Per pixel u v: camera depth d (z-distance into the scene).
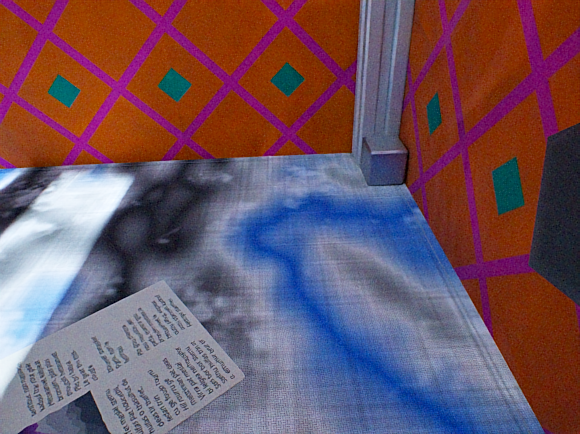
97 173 0.320
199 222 0.254
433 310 0.184
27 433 0.141
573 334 0.120
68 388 0.156
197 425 0.143
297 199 0.273
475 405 0.144
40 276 0.215
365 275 0.206
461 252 0.197
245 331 0.178
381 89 0.282
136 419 0.145
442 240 0.221
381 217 0.251
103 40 0.282
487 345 0.166
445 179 0.214
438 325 0.177
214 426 0.142
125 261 0.224
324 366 0.162
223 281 0.207
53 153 0.329
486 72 0.165
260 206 0.267
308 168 0.312
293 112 0.314
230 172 0.312
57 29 0.277
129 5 0.270
